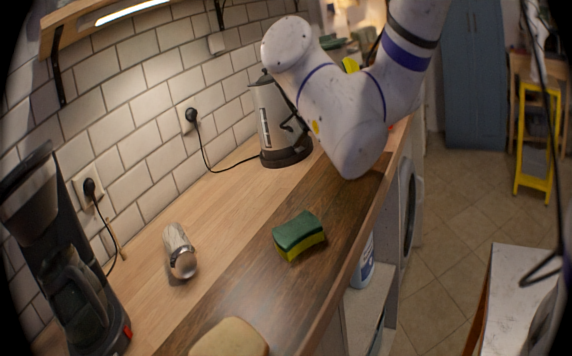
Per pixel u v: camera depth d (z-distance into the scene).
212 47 0.898
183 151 0.857
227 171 0.906
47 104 0.450
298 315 0.391
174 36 0.782
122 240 0.676
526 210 1.445
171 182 0.824
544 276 0.202
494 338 0.342
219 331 0.379
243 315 0.414
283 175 0.775
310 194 0.657
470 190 1.888
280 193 0.700
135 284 0.531
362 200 0.581
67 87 0.499
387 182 0.643
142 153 0.728
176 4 0.768
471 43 1.918
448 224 1.699
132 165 0.702
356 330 0.809
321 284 0.429
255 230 0.599
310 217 0.533
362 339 0.775
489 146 2.211
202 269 0.532
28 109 0.398
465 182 1.990
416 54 0.386
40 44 0.329
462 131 2.315
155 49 0.730
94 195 0.567
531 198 1.503
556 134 1.143
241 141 1.084
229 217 0.670
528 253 0.433
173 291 0.493
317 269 0.458
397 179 0.843
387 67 0.434
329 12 4.974
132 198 0.705
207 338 0.371
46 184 0.278
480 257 1.363
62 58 0.470
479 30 1.820
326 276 0.440
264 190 0.734
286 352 0.342
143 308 0.465
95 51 0.558
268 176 0.795
